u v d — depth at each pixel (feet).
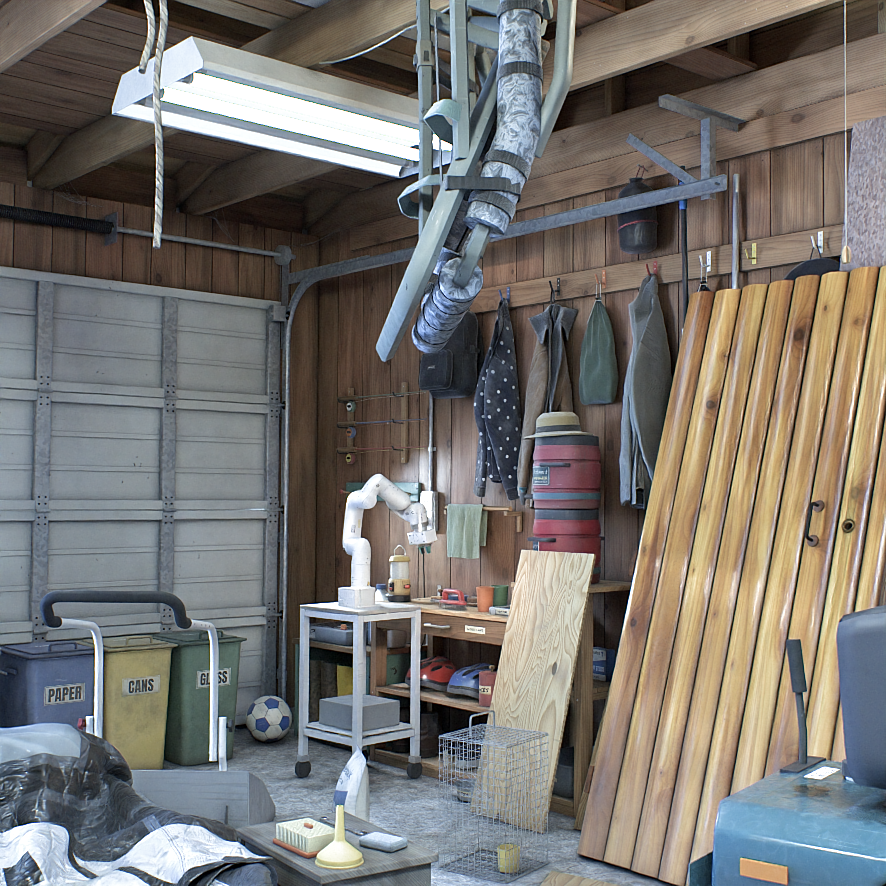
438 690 17.316
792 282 13.513
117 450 18.675
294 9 12.824
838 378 12.597
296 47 13.020
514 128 7.626
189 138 17.560
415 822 14.375
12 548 17.573
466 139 7.627
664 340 15.295
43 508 17.772
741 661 12.316
